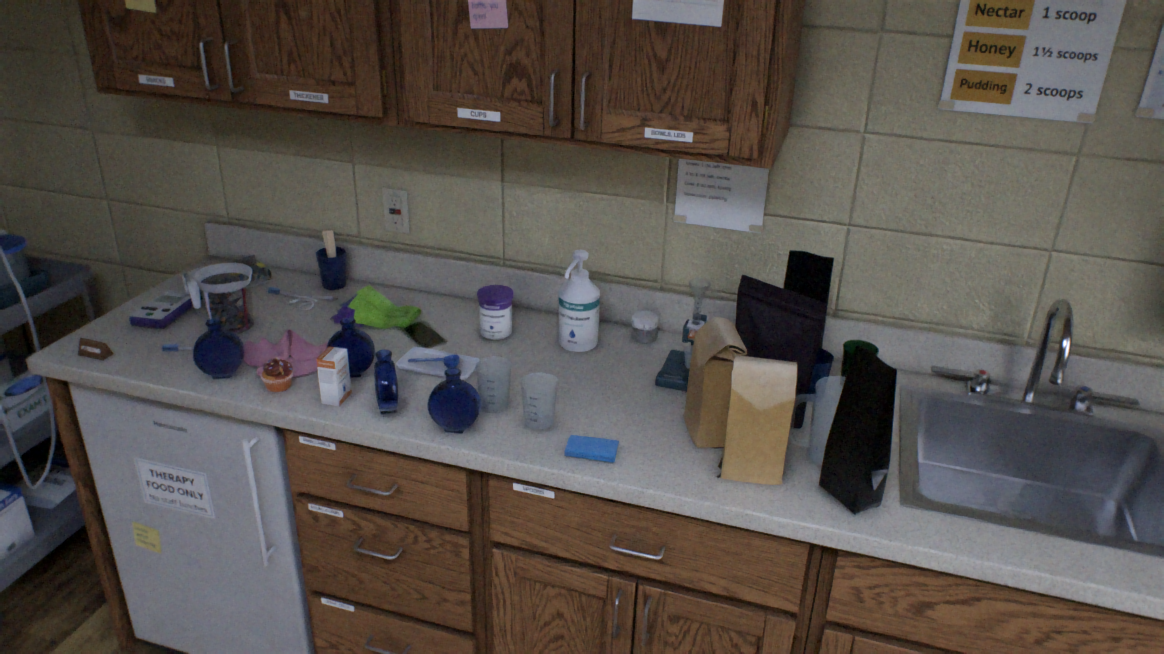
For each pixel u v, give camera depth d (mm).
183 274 2339
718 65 1603
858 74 1838
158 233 2598
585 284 2049
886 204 1931
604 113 1697
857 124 1880
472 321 2227
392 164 2264
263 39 1862
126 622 2435
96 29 1968
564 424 1830
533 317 2253
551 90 1669
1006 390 1964
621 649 1873
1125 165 1758
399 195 2290
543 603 1898
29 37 2443
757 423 1618
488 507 1848
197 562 2217
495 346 2116
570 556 1808
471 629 1988
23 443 2427
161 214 2564
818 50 1842
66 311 2852
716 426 1747
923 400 1956
